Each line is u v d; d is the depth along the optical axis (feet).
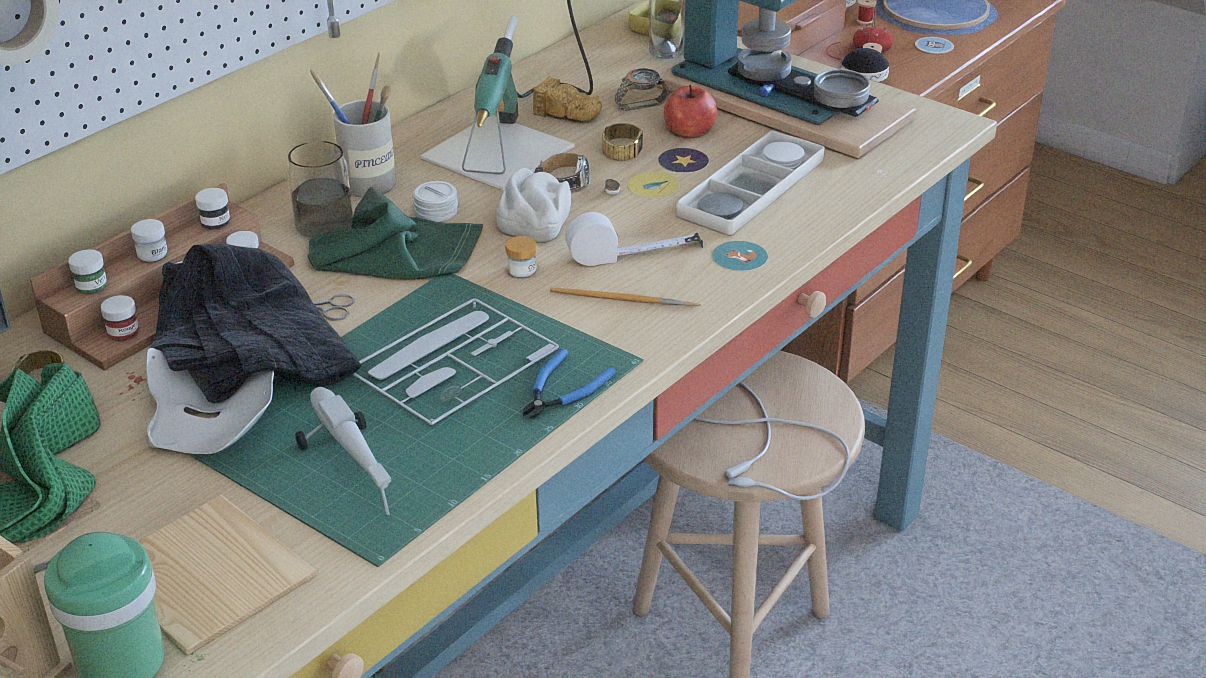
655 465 6.823
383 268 6.269
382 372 5.721
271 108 6.735
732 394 7.177
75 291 5.929
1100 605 8.186
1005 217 10.123
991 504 8.830
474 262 6.383
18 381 5.285
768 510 8.799
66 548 4.335
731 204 6.646
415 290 6.202
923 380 8.049
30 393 5.330
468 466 5.332
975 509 8.797
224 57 6.331
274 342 5.676
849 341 8.962
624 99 7.544
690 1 7.433
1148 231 11.177
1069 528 8.666
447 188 6.667
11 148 5.716
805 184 6.881
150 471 5.333
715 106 7.181
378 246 6.340
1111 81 11.651
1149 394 9.641
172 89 6.187
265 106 6.704
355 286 6.244
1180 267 10.795
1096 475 9.027
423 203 6.585
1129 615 8.127
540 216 6.449
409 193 6.833
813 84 7.344
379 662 5.200
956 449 9.223
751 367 6.518
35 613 4.441
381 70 7.170
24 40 5.471
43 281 5.887
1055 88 11.978
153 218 6.197
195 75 6.251
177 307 5.907
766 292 6.197
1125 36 11.416
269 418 5.549
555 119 7.382
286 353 5.635
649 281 6.264
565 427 5.516
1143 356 9.960
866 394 9.654
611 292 6.159
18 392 5.258
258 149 6.764
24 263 6.040
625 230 6.577
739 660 7.260
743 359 6.420
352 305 6.136
